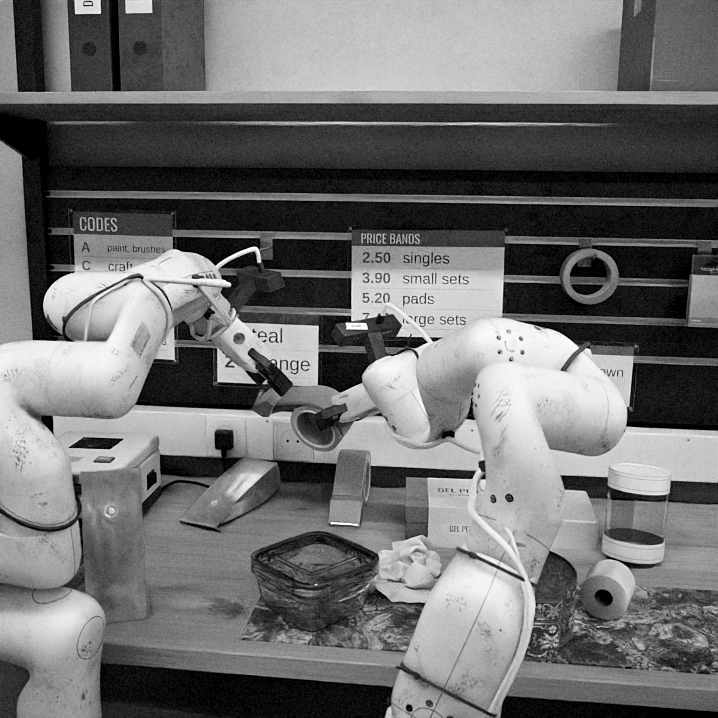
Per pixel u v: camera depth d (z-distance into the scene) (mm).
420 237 1561
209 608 1167
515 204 1530
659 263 1520
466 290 1570
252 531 1446
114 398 862
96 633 927
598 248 1528
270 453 1650
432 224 1555
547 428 813
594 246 1528
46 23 1614
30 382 865
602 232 1521
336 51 1560
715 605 1190
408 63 1549
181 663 1063
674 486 1641
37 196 1618
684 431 1570
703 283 1440
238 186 1584
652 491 1299
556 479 782
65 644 892
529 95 1250
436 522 1378
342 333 1277
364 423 1615
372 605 1177
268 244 1596
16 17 1557
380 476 1709
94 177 1614
